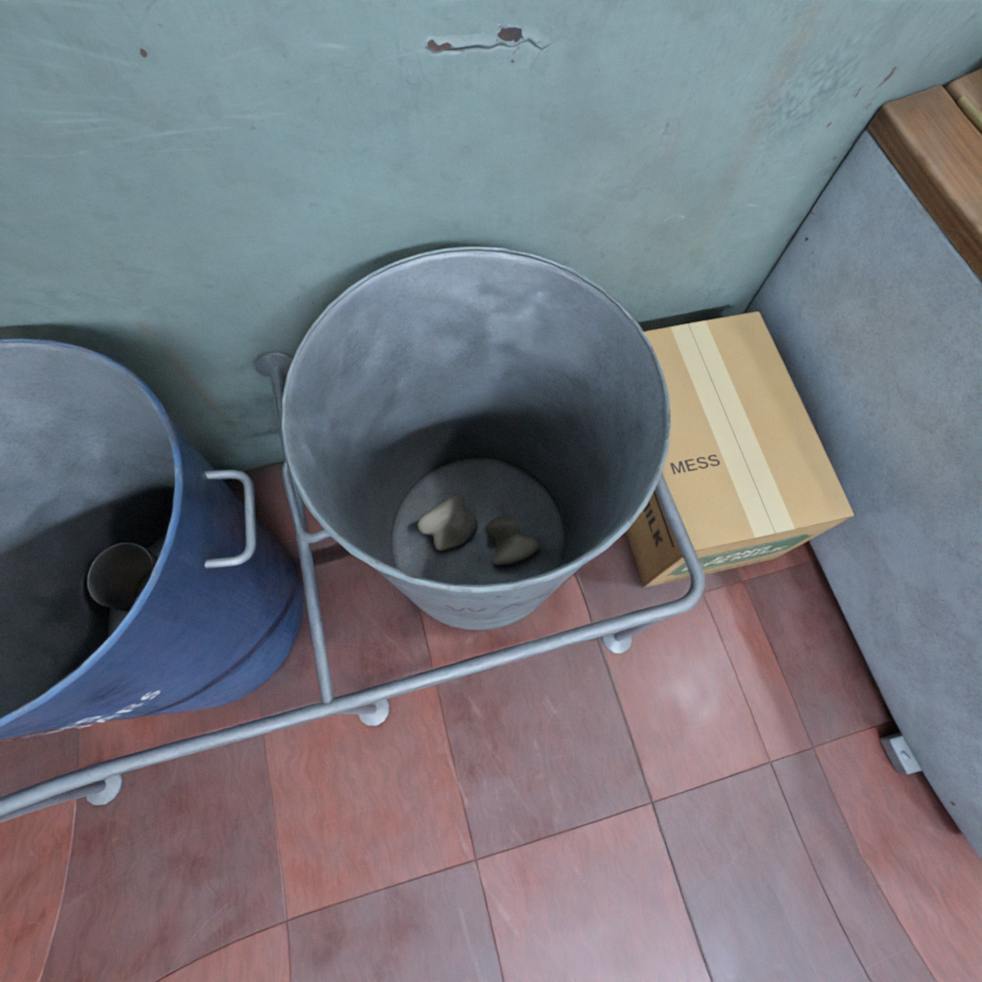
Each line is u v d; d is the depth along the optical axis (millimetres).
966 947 685
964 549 583
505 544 776
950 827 721
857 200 606
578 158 524
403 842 701
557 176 536
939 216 530
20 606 623
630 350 499
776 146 572
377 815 711
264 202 479
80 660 678
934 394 573
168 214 464
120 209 449
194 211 468
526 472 847
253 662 665
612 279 698
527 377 654
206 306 565
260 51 378
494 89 443
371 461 672
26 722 393
